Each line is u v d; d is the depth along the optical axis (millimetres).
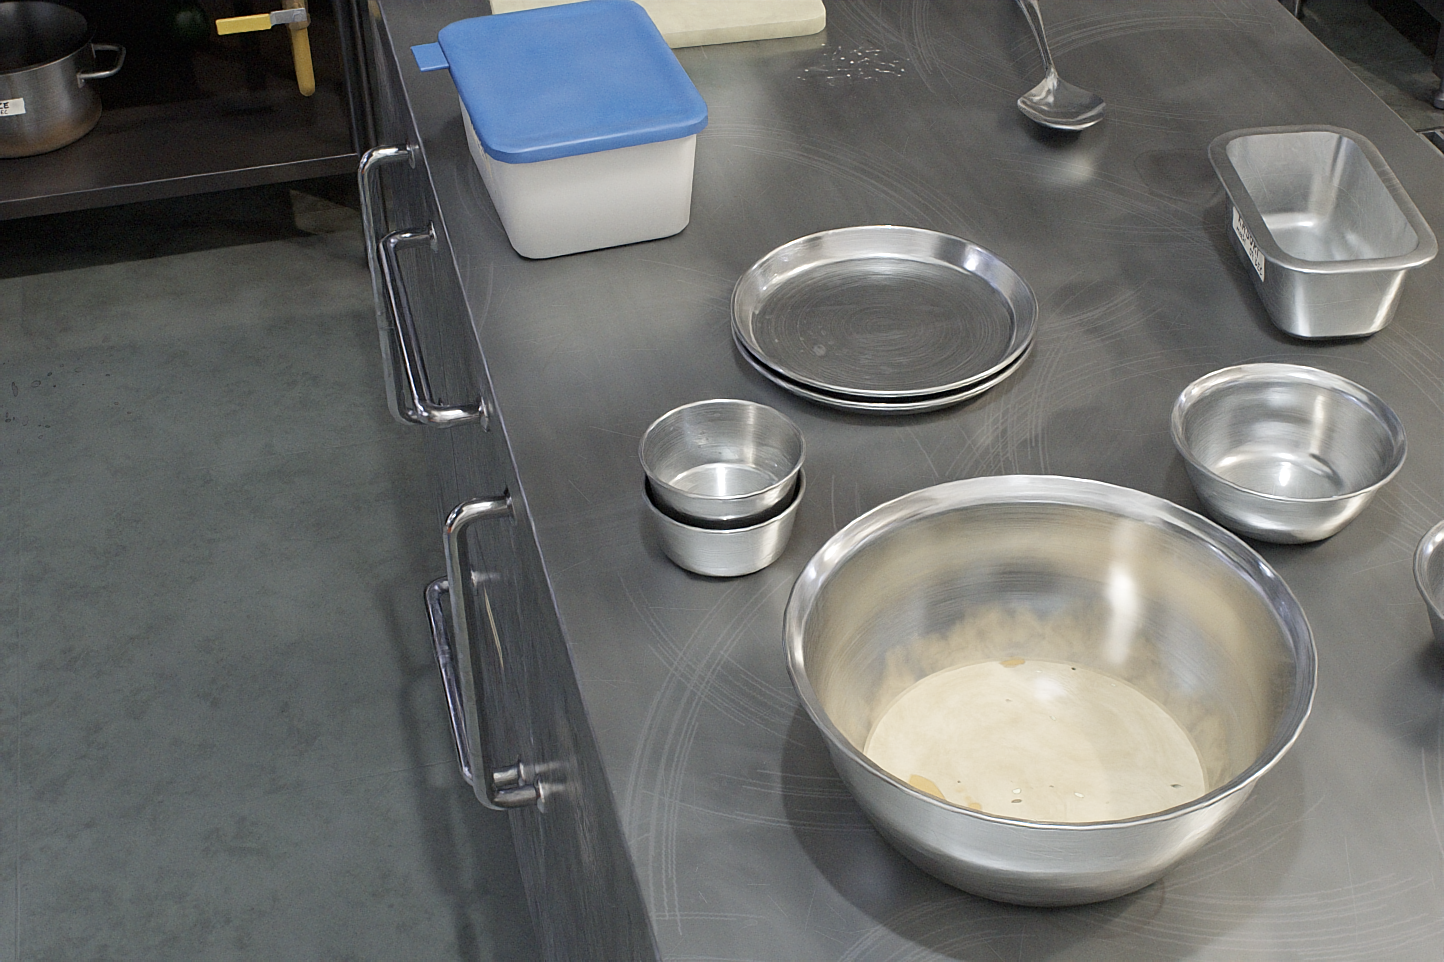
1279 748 921
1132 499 1059
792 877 994
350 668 2462
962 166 1509
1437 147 3405
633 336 1348
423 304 2042
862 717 1053
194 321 3035
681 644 1122
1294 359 1316
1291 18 1682
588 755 1097
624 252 1427
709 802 1033
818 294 1364
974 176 1497
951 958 956
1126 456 1242
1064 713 1064
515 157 1355
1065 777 1029
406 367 1586
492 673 1942
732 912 979
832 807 1029
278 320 3033
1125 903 979
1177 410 1194
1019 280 1345
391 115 2048
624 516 1206
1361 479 1200
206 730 2386
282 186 3329
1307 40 1652
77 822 2280
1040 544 1080
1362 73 3561
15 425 2845
